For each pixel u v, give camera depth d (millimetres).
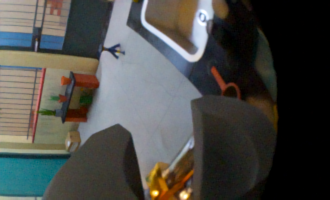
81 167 62
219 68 379
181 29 728
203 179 63
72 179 56
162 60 1738
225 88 343
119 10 2558
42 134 4402
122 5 2453
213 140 52
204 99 68
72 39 3201
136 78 2247
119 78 2672
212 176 54
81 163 65
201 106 62
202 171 64
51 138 4505
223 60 356
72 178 57
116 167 52
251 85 242
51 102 3867
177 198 1289
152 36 722
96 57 3418
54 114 3834
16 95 5890
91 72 3502
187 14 658
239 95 273
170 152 1575
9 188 3980
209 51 414
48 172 4416
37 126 4239
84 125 3977
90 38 3200
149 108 1978
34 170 4413
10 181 4114
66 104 3608
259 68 191
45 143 4597
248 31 205
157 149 1782
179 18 726
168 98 1663
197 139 73
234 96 322
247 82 260
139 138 2133
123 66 2558
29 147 4648
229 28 296
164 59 1704
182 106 1459
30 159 4633
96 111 3436
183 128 1430
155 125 1855
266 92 168
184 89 1432
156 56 1835
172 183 1089
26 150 4666
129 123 2378
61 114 3804
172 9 721
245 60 256
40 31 3069
